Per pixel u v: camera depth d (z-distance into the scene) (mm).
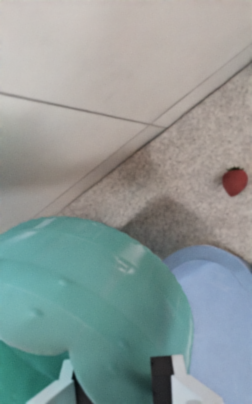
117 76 282
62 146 337
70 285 211
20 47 201
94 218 487
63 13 196
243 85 406
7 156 299
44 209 469
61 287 207
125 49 256
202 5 259
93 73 261
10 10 177
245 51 371
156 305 241
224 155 419
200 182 431
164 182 448
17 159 313
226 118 415
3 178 330
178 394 175
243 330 420
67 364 189
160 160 448
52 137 312
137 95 328
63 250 238
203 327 437
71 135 327
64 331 184
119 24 229
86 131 337
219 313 429
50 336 178
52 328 182
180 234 444
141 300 233
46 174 374
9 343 165
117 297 221
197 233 437
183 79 350
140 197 461
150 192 455
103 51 245
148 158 453
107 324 201
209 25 289
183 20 263
